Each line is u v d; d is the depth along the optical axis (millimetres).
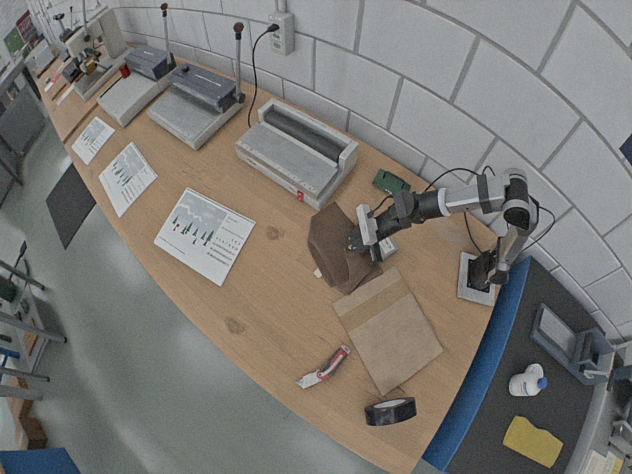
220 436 1318
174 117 956
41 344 1150
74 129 1049
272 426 1368
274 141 881
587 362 555
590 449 529
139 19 1133
